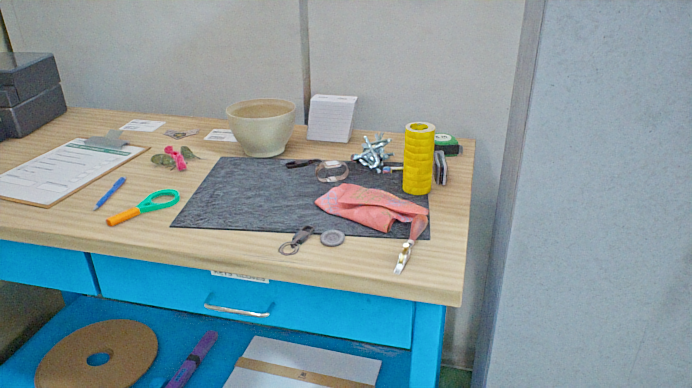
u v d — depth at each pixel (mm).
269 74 1522
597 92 808
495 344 1078
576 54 791
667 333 970
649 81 784
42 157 1267
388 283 847
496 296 1069
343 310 931
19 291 1868
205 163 1236
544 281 983
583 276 958
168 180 1161
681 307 939
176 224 992
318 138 1346
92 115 1533
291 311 962
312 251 915
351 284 866
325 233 951
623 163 848
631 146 833
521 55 1105
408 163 1057
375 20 1379
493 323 1080
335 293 917
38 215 1035
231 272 919
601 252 928
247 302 979
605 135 834
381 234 953
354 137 1363
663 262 909
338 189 1039
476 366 1510
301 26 1432
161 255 941
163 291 1020
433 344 935
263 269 898
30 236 1002
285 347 1689
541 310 1013
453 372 1847
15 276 1109
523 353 1071
